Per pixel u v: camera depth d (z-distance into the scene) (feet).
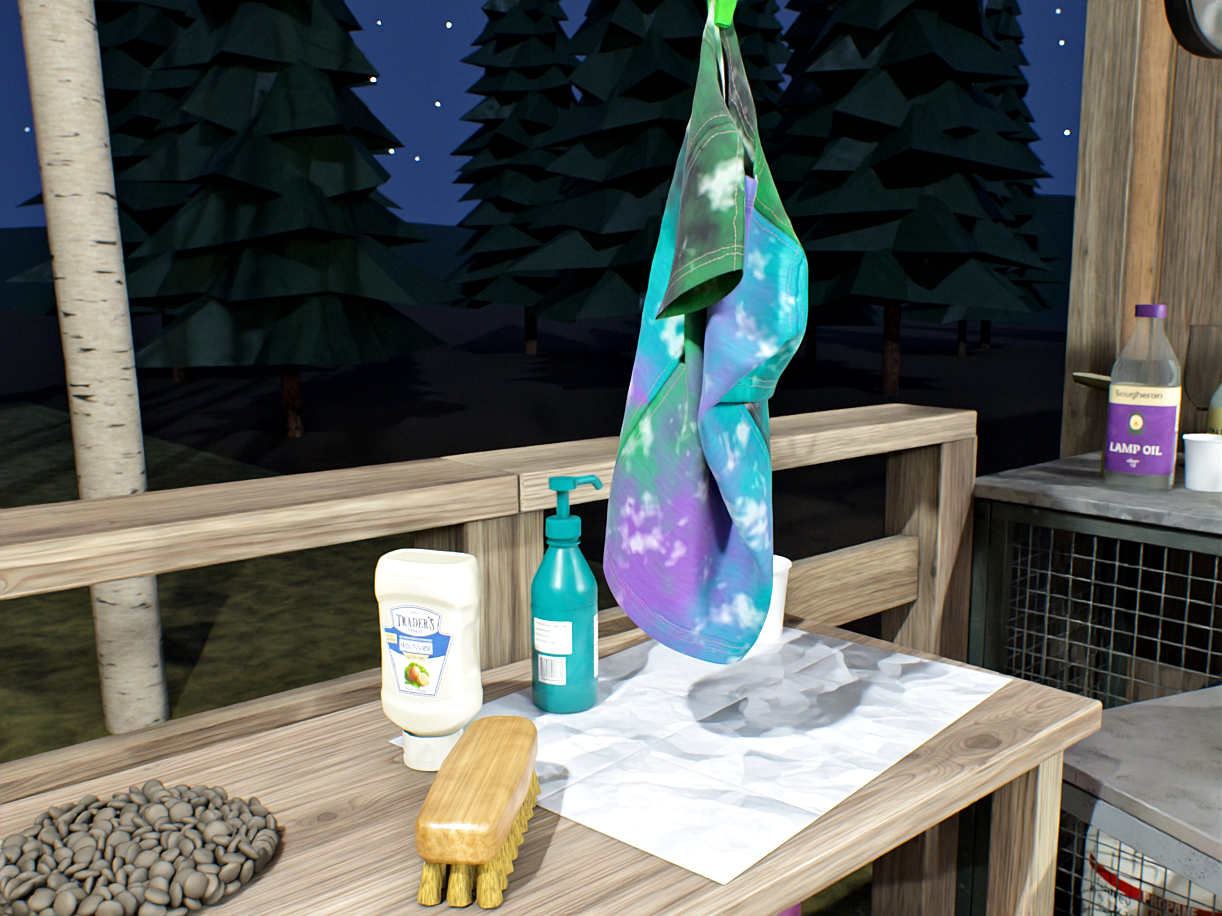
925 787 2.348
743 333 2.030
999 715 2.744
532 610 2.752
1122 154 5.970
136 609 9.168
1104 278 6.113
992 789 2.492
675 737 2.608
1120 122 5.961
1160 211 5.922
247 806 2.164
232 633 12.070
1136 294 6.048
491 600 3.265
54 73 8.201
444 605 2.349
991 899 2.930
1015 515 4.953
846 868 2.132
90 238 8.530
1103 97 6.015
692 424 2.145
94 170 8.475
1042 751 2.637
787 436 3.994
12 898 1.830
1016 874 2.865
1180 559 6.025
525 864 2.037
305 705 3.001
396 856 2.067
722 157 1.979
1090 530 4.696
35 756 2.636
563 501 2.728
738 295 2.019
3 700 10.103
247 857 2.003
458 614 2.355
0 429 30.285
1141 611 6.217
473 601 2.378
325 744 2.581
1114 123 5.985
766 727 2.666
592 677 2.768
